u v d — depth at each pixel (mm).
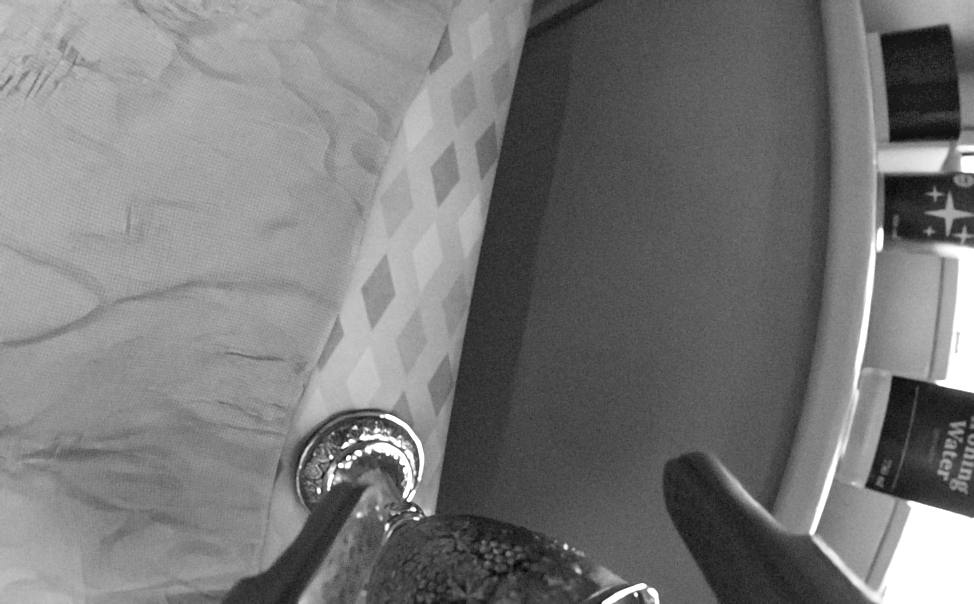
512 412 366
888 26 198
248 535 145
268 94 134
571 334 324
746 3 222
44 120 80
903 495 152
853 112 151
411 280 192
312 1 136
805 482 153
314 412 167
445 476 440
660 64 283
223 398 138
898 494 155
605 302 301
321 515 69
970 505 121
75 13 78
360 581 67
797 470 157
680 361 244
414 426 203
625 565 244
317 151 152
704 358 232
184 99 113
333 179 158
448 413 218
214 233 130
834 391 151
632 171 296
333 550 60
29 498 84
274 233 146
